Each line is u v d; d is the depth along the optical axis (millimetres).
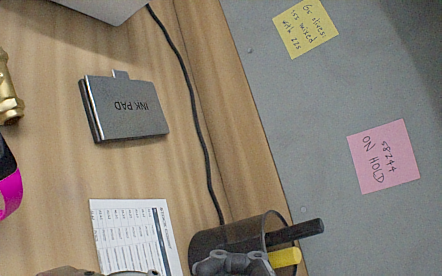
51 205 234
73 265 228
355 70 390
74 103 294
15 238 196
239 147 468
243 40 481
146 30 457
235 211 460
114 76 338
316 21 422
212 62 508
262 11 469
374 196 363
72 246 235
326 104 407
